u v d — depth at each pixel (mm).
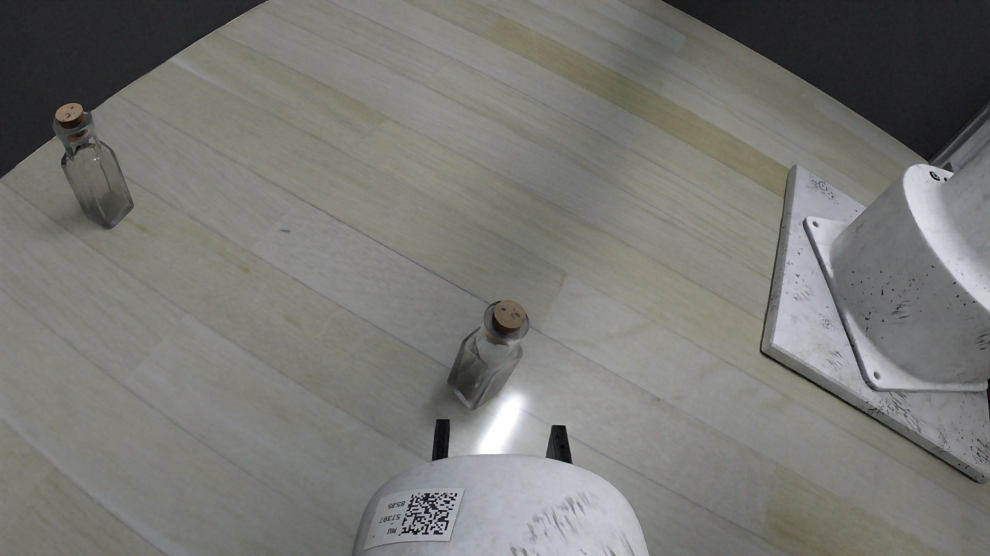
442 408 242
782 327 304
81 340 215
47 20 224
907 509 271
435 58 378
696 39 499
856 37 464
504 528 114
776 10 483
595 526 120
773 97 477
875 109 502
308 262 265
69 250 234
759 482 259
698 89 445
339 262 269
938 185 293
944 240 268
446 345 259
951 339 271
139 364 217
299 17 370
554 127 367
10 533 168
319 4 384
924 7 414
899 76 468
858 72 486
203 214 264
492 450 237
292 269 260
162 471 197
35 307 216
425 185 310
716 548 236
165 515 189
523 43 416
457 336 263
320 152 305
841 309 321
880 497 271
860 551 251
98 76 273
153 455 200
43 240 233
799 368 299
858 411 300
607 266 311
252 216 271
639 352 284
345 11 386
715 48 499
